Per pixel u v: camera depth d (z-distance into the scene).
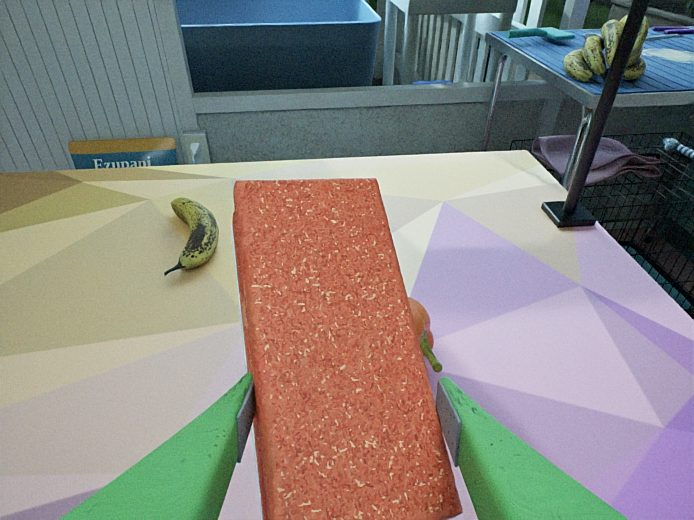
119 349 0.504
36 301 0.565
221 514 0.369
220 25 1.402
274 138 1.543
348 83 1.574
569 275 0.608
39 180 0.811
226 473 0.140
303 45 1.470
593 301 0.568
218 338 0.518
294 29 1.435
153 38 1.300
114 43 1.295
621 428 0.431
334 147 1.590
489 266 0.623
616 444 0.418
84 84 1.349
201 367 0.485
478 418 0.156
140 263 0.625
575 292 0.582
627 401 0.454
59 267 0.617
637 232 1.939
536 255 0.643
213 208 0.739
